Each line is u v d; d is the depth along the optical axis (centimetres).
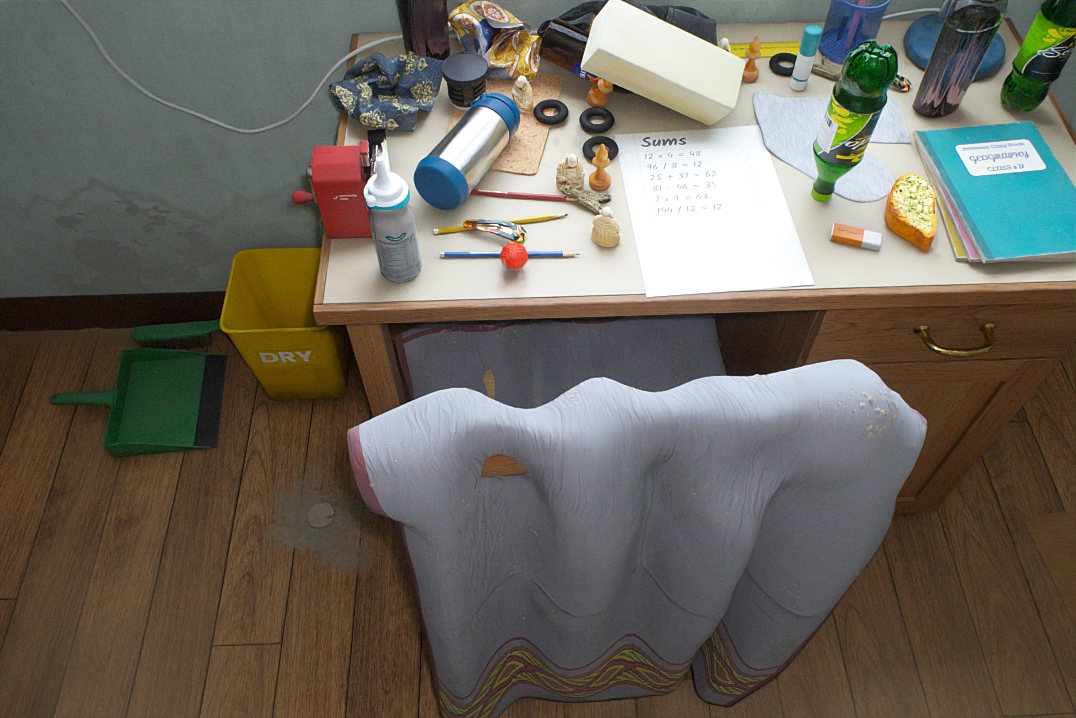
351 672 156.8
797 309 111.4
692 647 116.5
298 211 173.1
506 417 79.3
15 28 138.6
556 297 109.6
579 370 139.1
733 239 114.8
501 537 98.8
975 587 165.6
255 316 185.5
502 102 120.0
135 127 155.1
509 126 119.9
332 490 177.3
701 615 105.4
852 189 119.7
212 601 164.3
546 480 82.1
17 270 183.8
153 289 190.3
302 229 177.2
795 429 80.3
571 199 118.4
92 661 158.0
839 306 111.3
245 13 138.0
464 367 138.9
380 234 103.5
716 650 132.4
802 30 140.4
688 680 156.0
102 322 198.6
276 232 177.4
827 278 111.0
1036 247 111.3
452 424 77.7
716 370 138.7
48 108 151.1
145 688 155.3
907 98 130.9
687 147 124.8
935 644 159.6
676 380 133.3
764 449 83.7
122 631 161.1
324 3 137.1
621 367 139.2
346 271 111.7
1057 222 113.8
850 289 110.0
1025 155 121.0
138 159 160.9
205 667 157.4
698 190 119.9
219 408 188.3
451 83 124.8
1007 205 115.5
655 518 98.7
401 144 125.3
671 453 84.0
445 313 109.4
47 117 152.6
